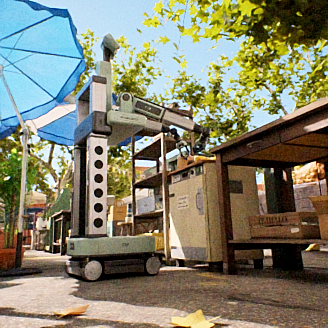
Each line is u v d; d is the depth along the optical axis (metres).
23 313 1.282
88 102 2.740
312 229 1.953
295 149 2.097
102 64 2.659
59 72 3.866
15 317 1.223
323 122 1.675
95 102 2.384
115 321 1.092
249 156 2.243
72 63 3.827
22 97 3.952
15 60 3.644
